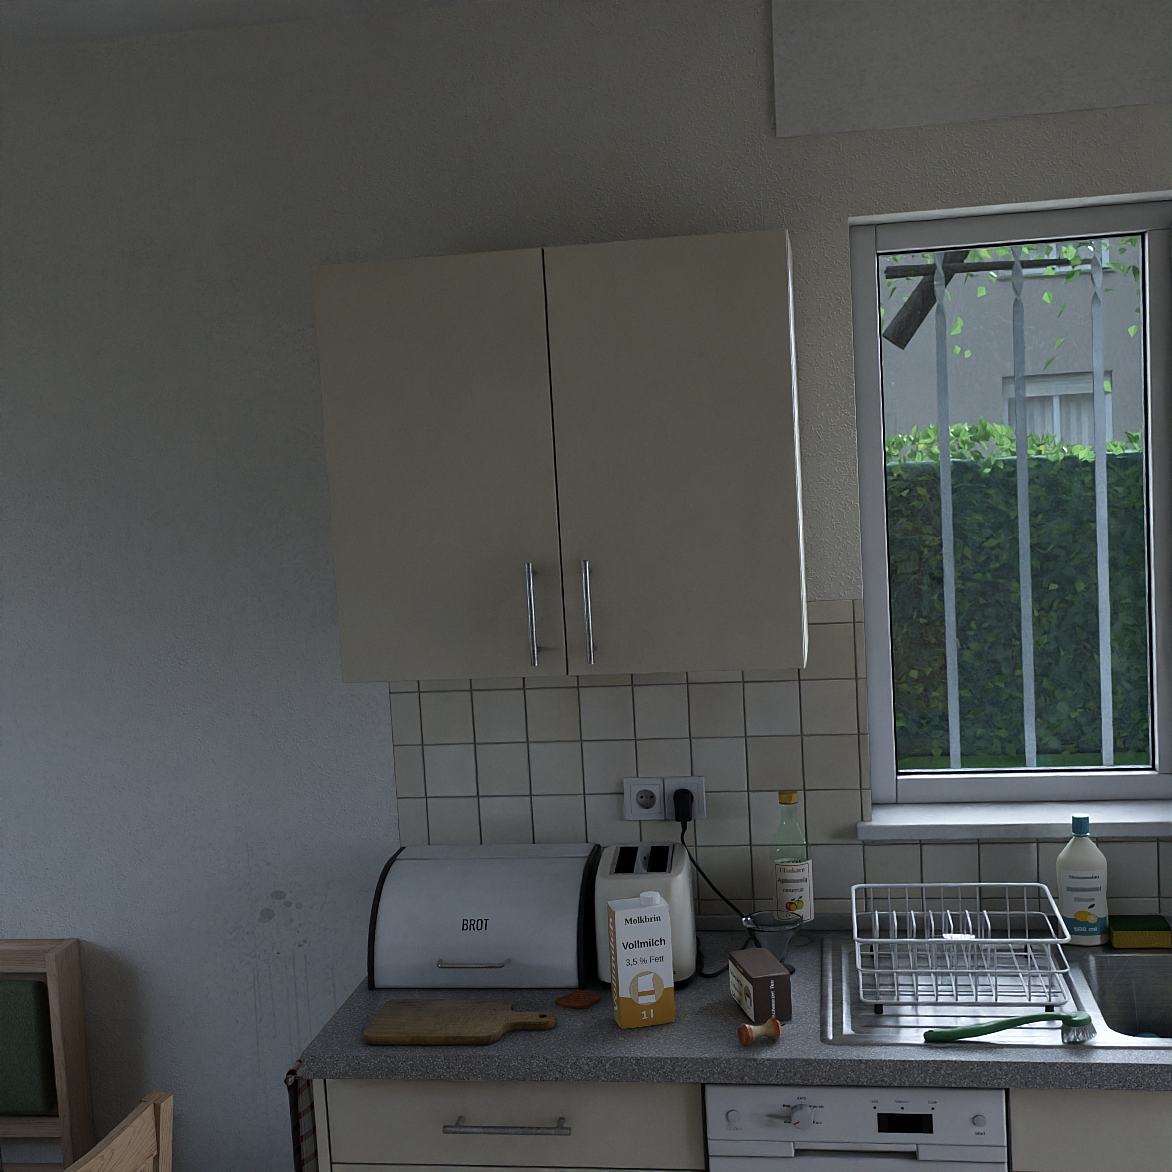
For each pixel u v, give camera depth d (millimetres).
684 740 2865
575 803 2911
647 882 2571
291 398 2915
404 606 2568
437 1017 2478
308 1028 3046
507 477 2517
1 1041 3068
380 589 2572
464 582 2547
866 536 2896
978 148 2673
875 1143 2298
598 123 2771
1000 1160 2269
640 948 2418
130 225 2929
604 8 2748
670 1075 2311
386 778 2966
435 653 2568
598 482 2494
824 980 2577
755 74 2719
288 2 2720
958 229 2812
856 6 2669
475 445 2520
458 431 2522
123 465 2983
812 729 2825
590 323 2469
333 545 2576
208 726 3012
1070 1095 2260
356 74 2831
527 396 2498
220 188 2894
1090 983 2633
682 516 2478
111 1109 3132
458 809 2949
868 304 2851
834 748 2823
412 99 2819
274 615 2967
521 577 2531
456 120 2811
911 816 2842
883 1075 2260
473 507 2531
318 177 2862
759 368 2434
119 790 3056
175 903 3063
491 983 2631
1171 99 2605
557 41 2767
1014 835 2758
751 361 2435
